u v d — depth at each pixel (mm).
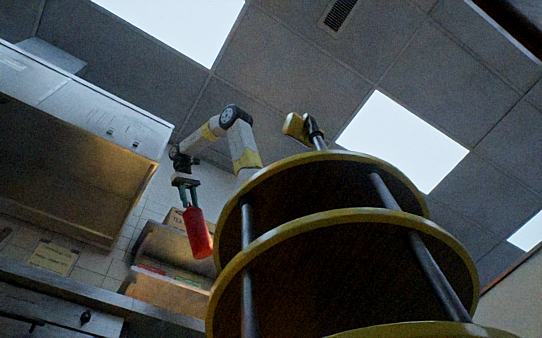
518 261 1526
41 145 2027
